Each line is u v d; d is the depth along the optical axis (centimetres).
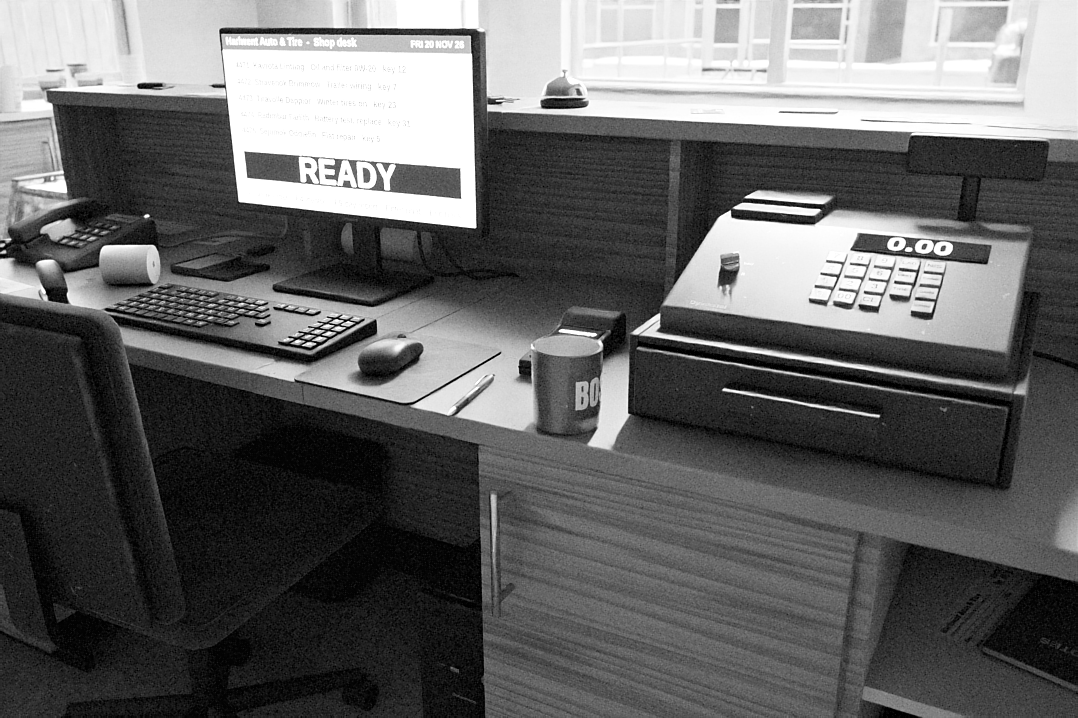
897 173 145.2
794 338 103.5
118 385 107.8
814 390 98.6
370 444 212.9
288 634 197.5
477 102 145.2
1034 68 362.0
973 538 87.6
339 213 164.2
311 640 195.6
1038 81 362.7
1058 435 107.1
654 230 166.8
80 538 117.3
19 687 182.0
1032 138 115.4
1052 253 138.5
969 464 93.4
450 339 139.5
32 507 119.2
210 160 211.9
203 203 216.9
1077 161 119.8
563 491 110.6
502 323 146.8
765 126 136.7
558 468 109.9
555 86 160.6
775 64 415.9
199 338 139.1
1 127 362.3
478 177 149.0
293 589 211.2
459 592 148.4
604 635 114.1
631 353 109.2
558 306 155.5
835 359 100.0
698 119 142.9
